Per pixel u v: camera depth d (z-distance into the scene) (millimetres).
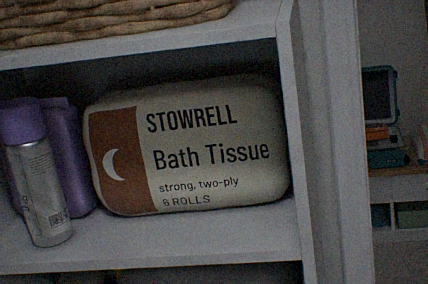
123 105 935
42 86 1164
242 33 736
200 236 912
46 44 831
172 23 803
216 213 977
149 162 957
